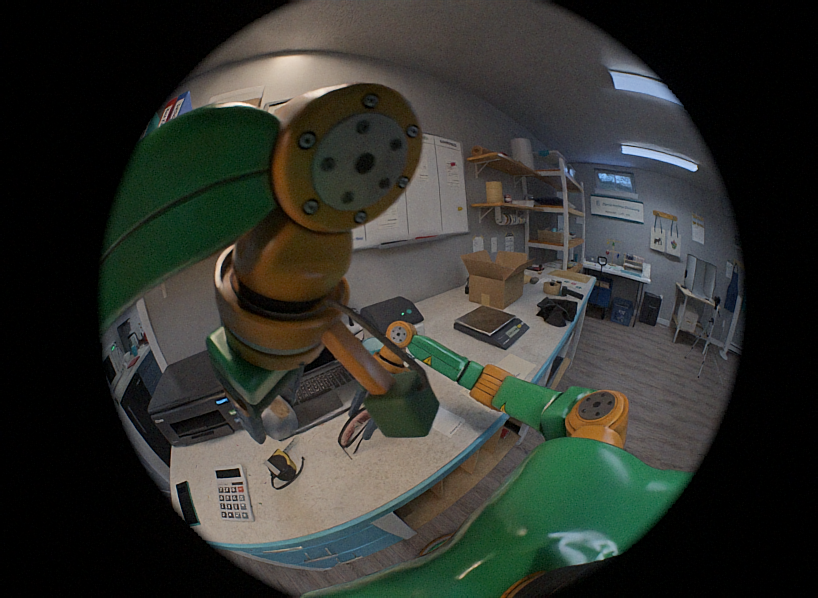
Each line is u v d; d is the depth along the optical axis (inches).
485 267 37.32
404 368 16.01
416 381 3.37
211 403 11.45
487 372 13.46
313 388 21.48
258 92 10.77
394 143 1.99
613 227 89.07
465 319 32.97
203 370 13.96
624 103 16.85
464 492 29.82
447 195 44.50
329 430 16.54
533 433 44.67
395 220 38.09
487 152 44.25
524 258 43.18
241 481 7.93
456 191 45.91
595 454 3.07
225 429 12.13
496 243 61.07
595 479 2.36
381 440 15.81
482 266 37.67
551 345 26.13
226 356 2.54
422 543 20.70
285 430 5.77
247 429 4.16
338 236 2.70
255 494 7.62
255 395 2.68
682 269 50.79
